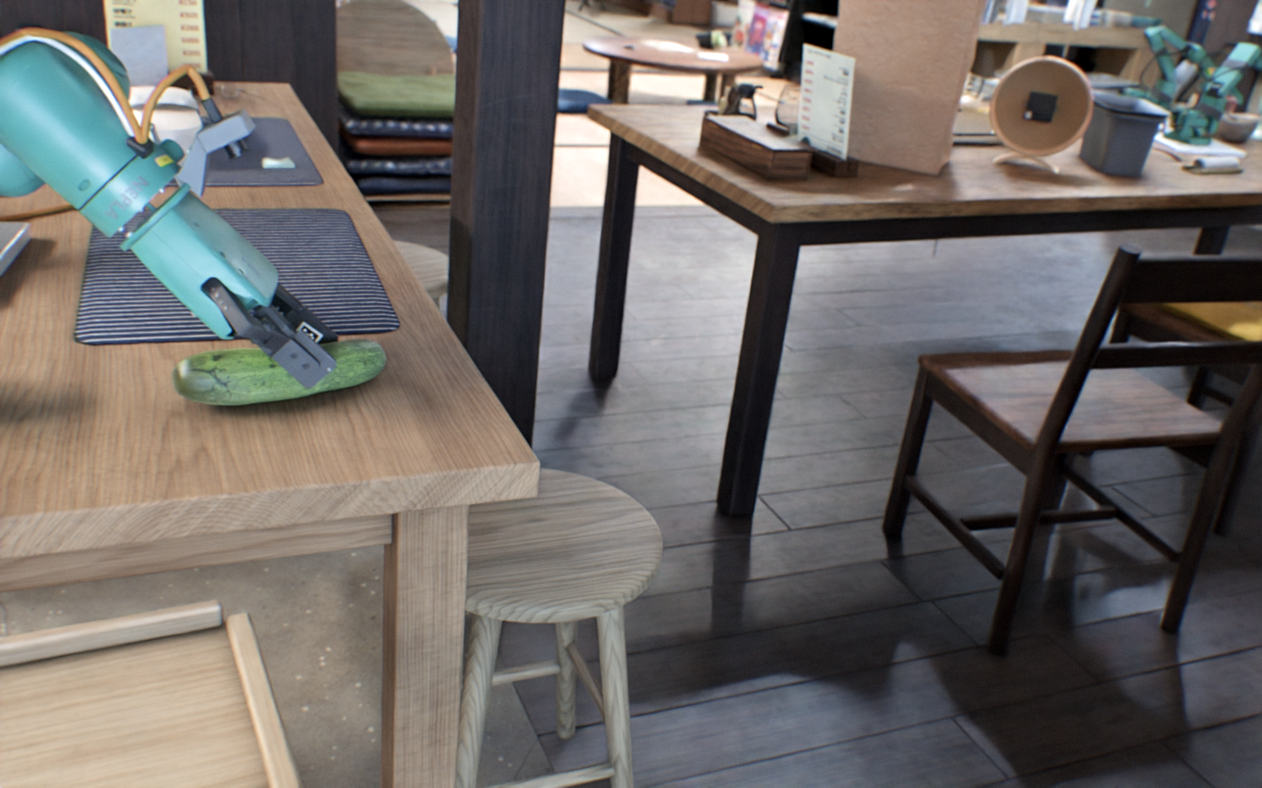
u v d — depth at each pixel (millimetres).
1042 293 3724
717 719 1671
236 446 828
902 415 2726
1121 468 2581
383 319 1070
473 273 1741
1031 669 1858
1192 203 2318
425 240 3584
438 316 1099
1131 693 1827
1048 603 2042
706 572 2023
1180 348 1707
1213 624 2033
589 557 1242
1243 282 1662
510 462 847
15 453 788
